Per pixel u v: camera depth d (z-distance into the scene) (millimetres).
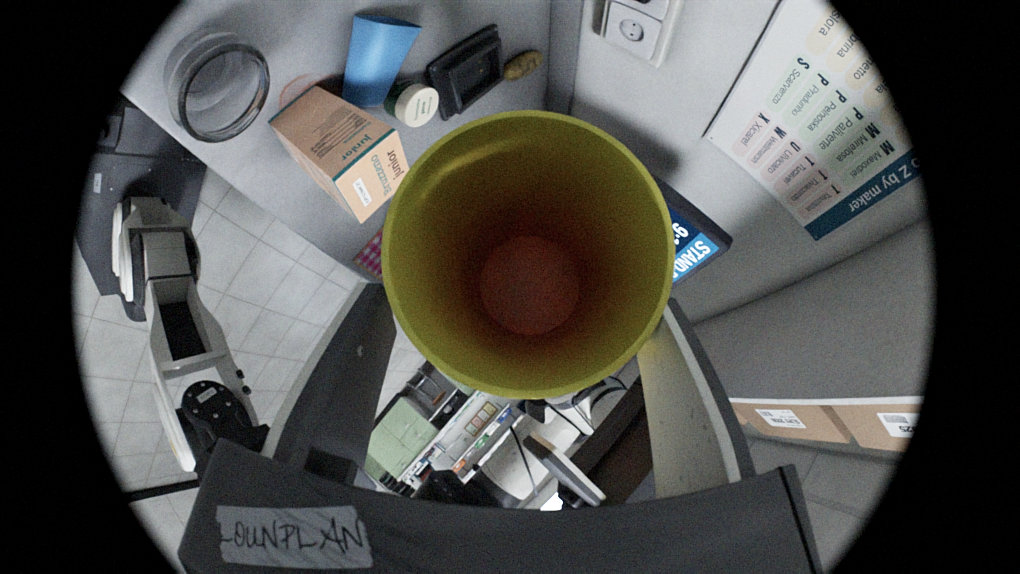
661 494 66
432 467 4700
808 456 959
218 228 997
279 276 1512
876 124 188
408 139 457
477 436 5075
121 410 723
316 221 407
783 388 412
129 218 339
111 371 644
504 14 392
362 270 582
